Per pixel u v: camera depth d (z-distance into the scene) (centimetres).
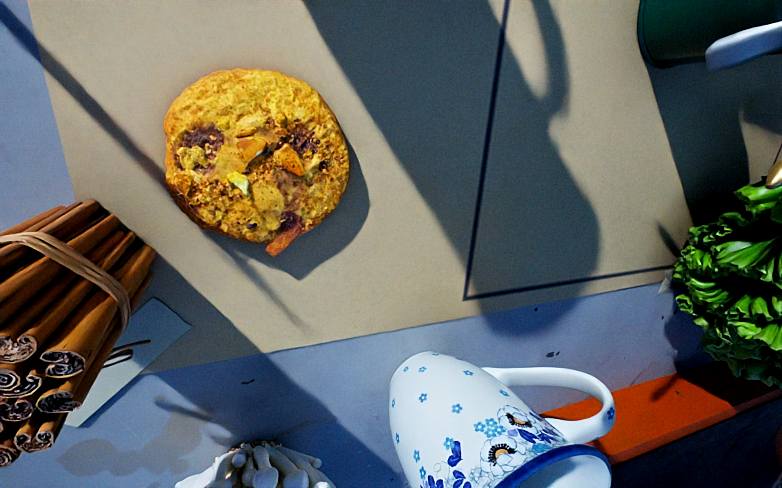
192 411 21.3
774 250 26.8
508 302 28.5
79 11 13.7
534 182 25.4
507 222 25.7
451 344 27.8
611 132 26.6
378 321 24.2
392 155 20.6
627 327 37.0
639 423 36.0
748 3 19.0
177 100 15.2
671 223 33.5
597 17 22.7
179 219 17.5
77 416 18.7
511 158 23.9
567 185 26.7
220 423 22.3
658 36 23.5
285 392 23.4
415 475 19.6
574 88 23.9
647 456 34.4
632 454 33.6
